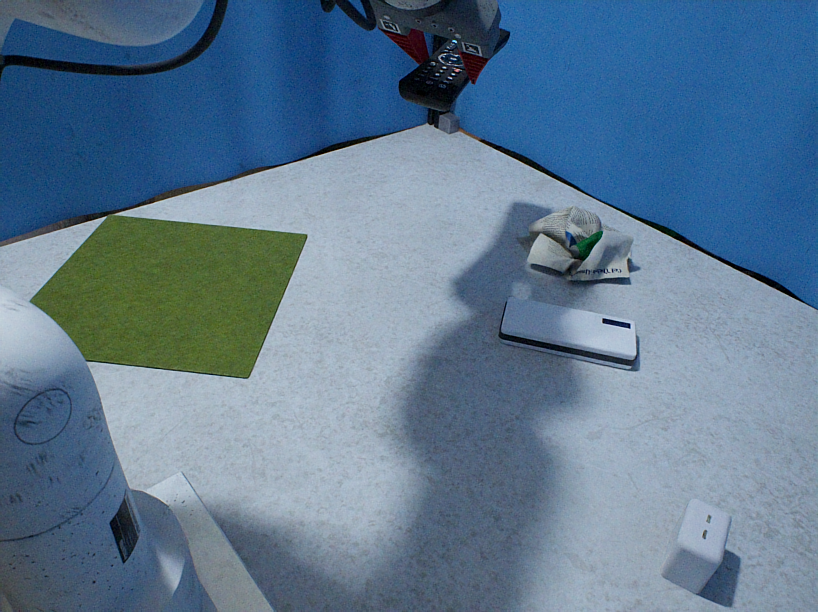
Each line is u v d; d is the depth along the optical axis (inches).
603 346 27.32
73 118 31.90
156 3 10.02
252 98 37.87
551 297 31.41
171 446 23.12
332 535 20.67
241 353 26.98
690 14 31.44
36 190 32.78
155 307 29.06
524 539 20.92
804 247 31.70
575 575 20.03
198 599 17.43
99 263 31.48
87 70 14.03
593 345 27.34
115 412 24.23
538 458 23.57
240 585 18.63
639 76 34.59
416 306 30.28
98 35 10.26
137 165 35.30
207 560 19.17
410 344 28.14
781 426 25.46
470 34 21.04
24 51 29.24
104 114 32.58
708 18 30.99
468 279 32.23
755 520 21.96
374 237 34.86
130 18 9.95
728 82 31.75
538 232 34.43
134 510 14.90
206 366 26.27
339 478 22.42
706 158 34.03
